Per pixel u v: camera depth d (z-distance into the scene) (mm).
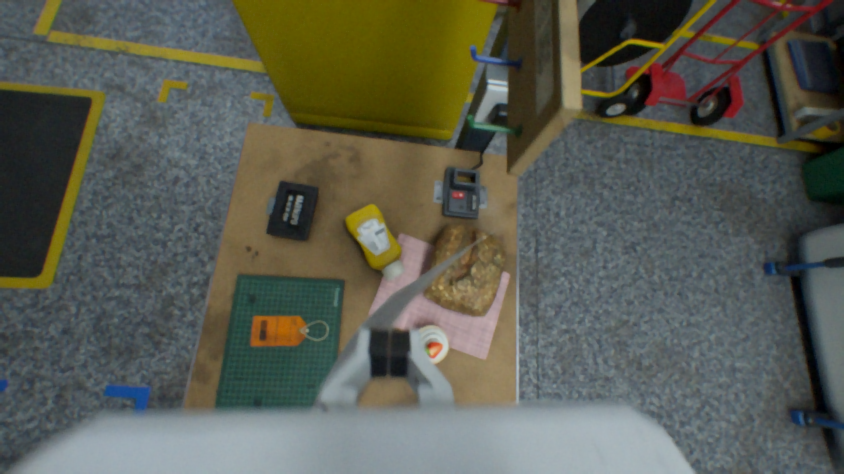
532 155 281
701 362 1430
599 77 1725
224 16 1533
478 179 639
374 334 142
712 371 1426
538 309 1394
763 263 1585
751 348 1474
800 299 1564
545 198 1521
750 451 1366
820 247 1474
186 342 1202
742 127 1767
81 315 1180
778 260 1600
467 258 531
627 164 1620
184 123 1391
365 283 582
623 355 1394
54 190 1262
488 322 590
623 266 1490
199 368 520
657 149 1664
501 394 567
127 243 1255
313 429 94
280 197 579
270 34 994
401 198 627
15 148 1280
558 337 1377
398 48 1019
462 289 518
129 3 1488
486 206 643
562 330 1386
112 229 1259
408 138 1505
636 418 106
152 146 1352
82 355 1152
